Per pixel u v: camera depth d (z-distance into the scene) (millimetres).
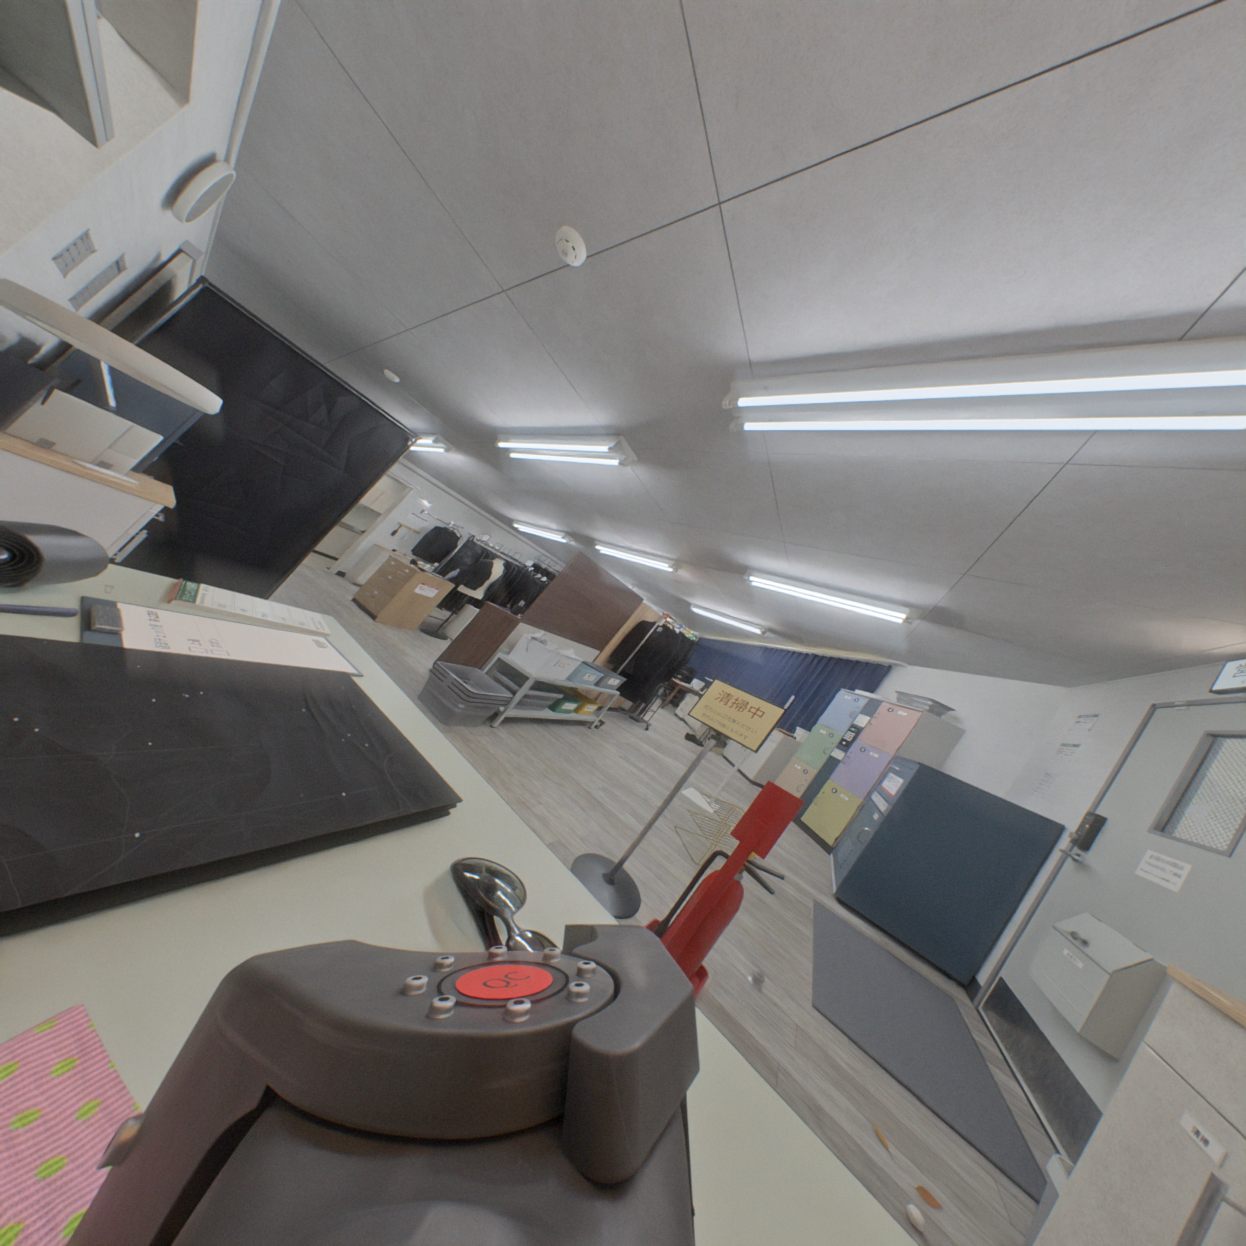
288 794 238
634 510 3056
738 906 1071
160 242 1505
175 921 169
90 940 151
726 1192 162
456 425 2968
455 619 4641
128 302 1691
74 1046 121
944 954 1837
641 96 752
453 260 1370
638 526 3411
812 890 2099
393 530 5584
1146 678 2033
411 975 71
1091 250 689
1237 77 494
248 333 1848
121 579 491
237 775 234
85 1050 121
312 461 2255
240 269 2102
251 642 473
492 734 2244
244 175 1417
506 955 83
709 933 1047
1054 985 1301
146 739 230
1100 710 2210
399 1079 50
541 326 1498
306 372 2055
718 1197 159
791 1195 171
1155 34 490
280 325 2598
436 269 1450
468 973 72
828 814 3029
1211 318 705
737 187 823
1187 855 1285
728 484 2031
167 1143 57
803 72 639
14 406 996
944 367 973
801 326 1051
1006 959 1676
